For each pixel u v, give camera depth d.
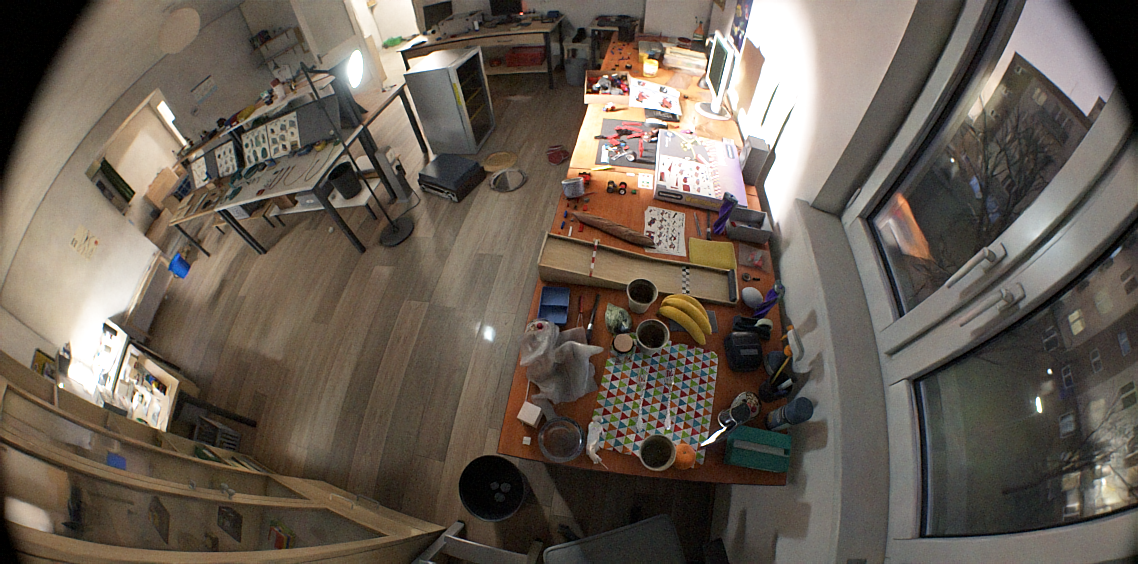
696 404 0.930
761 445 0.847
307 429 1.641
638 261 1.118
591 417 0.928
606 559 1.004
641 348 0.964
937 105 0.352
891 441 0.585
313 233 2.310
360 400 1.717
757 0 1.019
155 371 1.015
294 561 0.482
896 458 0.537
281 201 2.102
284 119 1.524
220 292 2.150
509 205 2.265
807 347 0.896
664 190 1.200
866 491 0.557
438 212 2.276
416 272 2.058
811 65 0.740
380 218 2.300
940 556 0.315
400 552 0.953
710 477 0.849
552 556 1.016
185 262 2.293
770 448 0.842
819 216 0.883
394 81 3.617
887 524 0.517
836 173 0.752
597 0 2.439
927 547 0.359
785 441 0.828
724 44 1.134
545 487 1.534
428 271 2.056
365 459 1.581
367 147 1.876
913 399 0.537
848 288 0.771
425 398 1.719
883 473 0.568
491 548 1.227
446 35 2.532
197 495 0.448
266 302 2.045
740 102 1.519
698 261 1.119
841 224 0.873
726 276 1.096
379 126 2.984
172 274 2.336
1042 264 0.176
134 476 0.275
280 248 2.284
